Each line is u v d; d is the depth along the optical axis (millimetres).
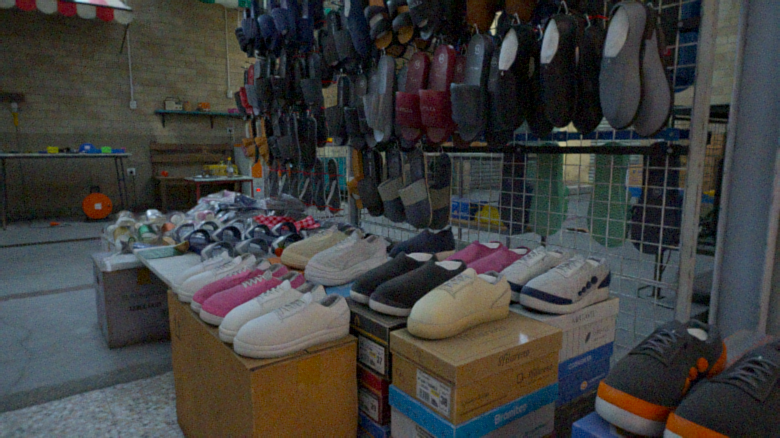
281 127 2560
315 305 999
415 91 1648
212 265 1378
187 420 1327
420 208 1759
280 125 2558
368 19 1773
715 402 559
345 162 7040
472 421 857
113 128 5832
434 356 861
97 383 1670
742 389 569
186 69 6232
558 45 1198
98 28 5626
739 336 949
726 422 538
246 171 6341
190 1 6166
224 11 6422
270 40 2519
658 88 1111
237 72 6615
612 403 617
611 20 1063
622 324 2259
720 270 1189
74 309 2447
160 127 6133
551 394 991
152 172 6140
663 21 1255
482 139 1732
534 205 1620
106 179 5852
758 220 1125
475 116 1392
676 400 629
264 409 927
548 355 971
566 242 4225
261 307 1032
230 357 983
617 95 1080
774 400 562
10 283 2909
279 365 934
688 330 714
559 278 1087
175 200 6340
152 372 1754
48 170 5505
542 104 1228
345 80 2085
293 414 964
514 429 937
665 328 705
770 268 1112
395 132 1836
